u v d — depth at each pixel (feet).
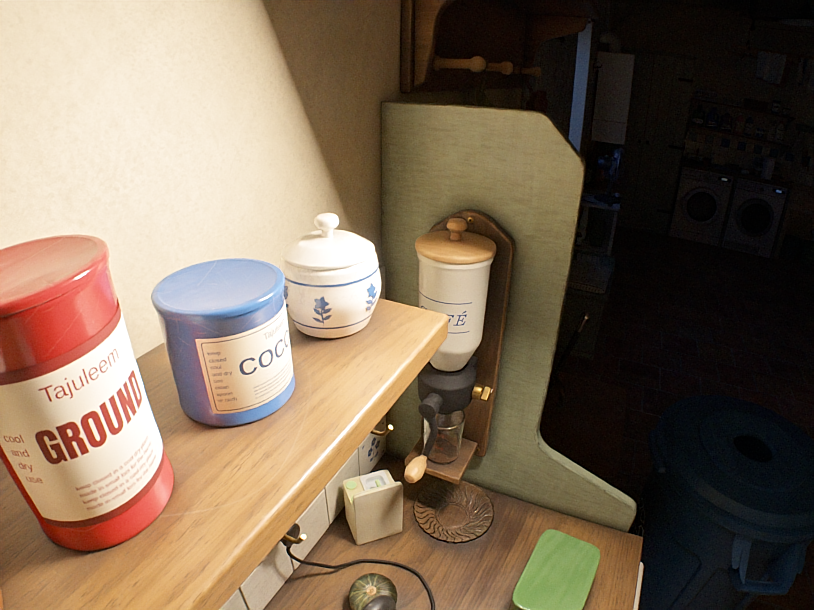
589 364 9.296
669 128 15.186
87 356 0.618
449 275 1.948
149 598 0.647
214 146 1.380
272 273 1.075
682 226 16.406
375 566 2.394
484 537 2.564
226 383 0.979
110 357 0.665
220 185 1.444
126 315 1.228
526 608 1.927
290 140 1.695
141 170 1.168
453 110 2.046
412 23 2.156
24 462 0.600
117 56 1.003
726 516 3.215
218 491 0.865
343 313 1.309
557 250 2.096
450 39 2.597
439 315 1.516
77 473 0.641
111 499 0.696
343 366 1.258
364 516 2.412
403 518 2.690
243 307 0.925
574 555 2.173
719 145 16.048
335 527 2.621
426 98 2.645
